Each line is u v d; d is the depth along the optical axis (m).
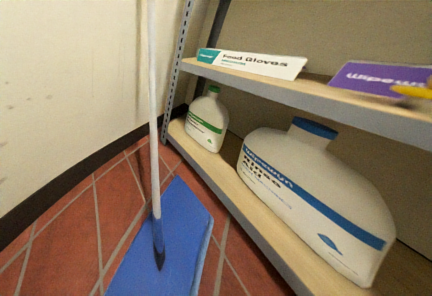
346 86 0.319
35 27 0.270
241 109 0.612
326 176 0.343
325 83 0.349
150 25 0.288
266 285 0.378
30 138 0.329
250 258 0.398
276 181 0.387
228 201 0.410
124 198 0.436
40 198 0.391
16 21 0.253
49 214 0.411
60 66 0.319
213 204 0.460
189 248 0.358
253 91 0.321
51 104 0.332
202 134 0.535
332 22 0.444
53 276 0.345
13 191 0.348
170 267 0.337
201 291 0.348
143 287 0.321
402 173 0.425
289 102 0.284
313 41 0.463
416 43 0.393
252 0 0.558
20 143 0.320
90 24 0.335
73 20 0.308
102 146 0.494
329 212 0.341
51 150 0.371
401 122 0.231
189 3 0.444
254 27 0.554
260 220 0.387
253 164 0.419
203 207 0.419
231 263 0.384
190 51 0.728
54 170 0.396
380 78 0.301
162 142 0.633
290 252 0.361
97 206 0.421
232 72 0.373
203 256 0.358
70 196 0.438
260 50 0.544
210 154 0.517
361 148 0.445
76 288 0.335
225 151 0.543
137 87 0.525
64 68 0.326
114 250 0.366
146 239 0.365
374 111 0.238
